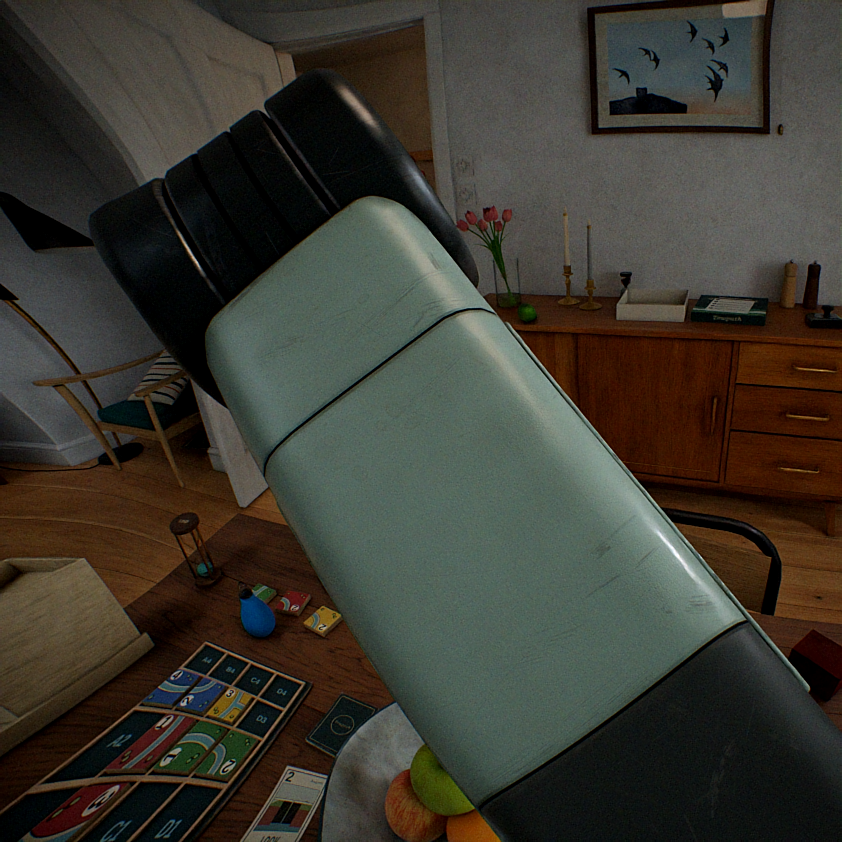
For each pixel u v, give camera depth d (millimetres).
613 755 103
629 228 2162
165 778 580
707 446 2006
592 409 2077
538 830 100
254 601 754
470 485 120
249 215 138
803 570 1904
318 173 140
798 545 2026
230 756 582
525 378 128
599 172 2098
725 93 1827
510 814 102
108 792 580
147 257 136
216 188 138
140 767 591
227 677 694
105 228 140
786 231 1996
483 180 2243
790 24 1658
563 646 109
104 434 2913
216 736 604
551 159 2127
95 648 692
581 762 103
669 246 2149
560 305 2206
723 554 871
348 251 139
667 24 1761
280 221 141
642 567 111
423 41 3558
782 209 1965
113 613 700
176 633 772
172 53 1856
